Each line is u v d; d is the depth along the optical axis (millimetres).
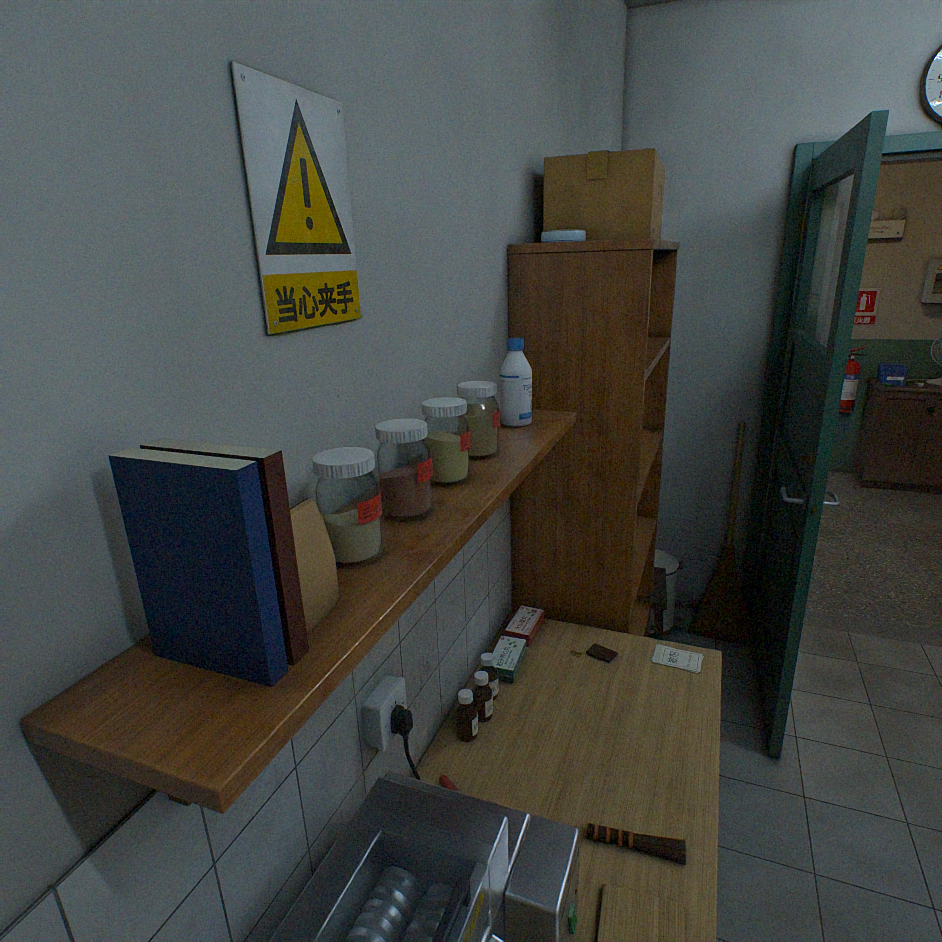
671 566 2937
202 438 632
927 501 4515
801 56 2393
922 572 3542
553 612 1710
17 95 441
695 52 2514
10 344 453
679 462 3062
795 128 2471
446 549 742
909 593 3333
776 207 2578
